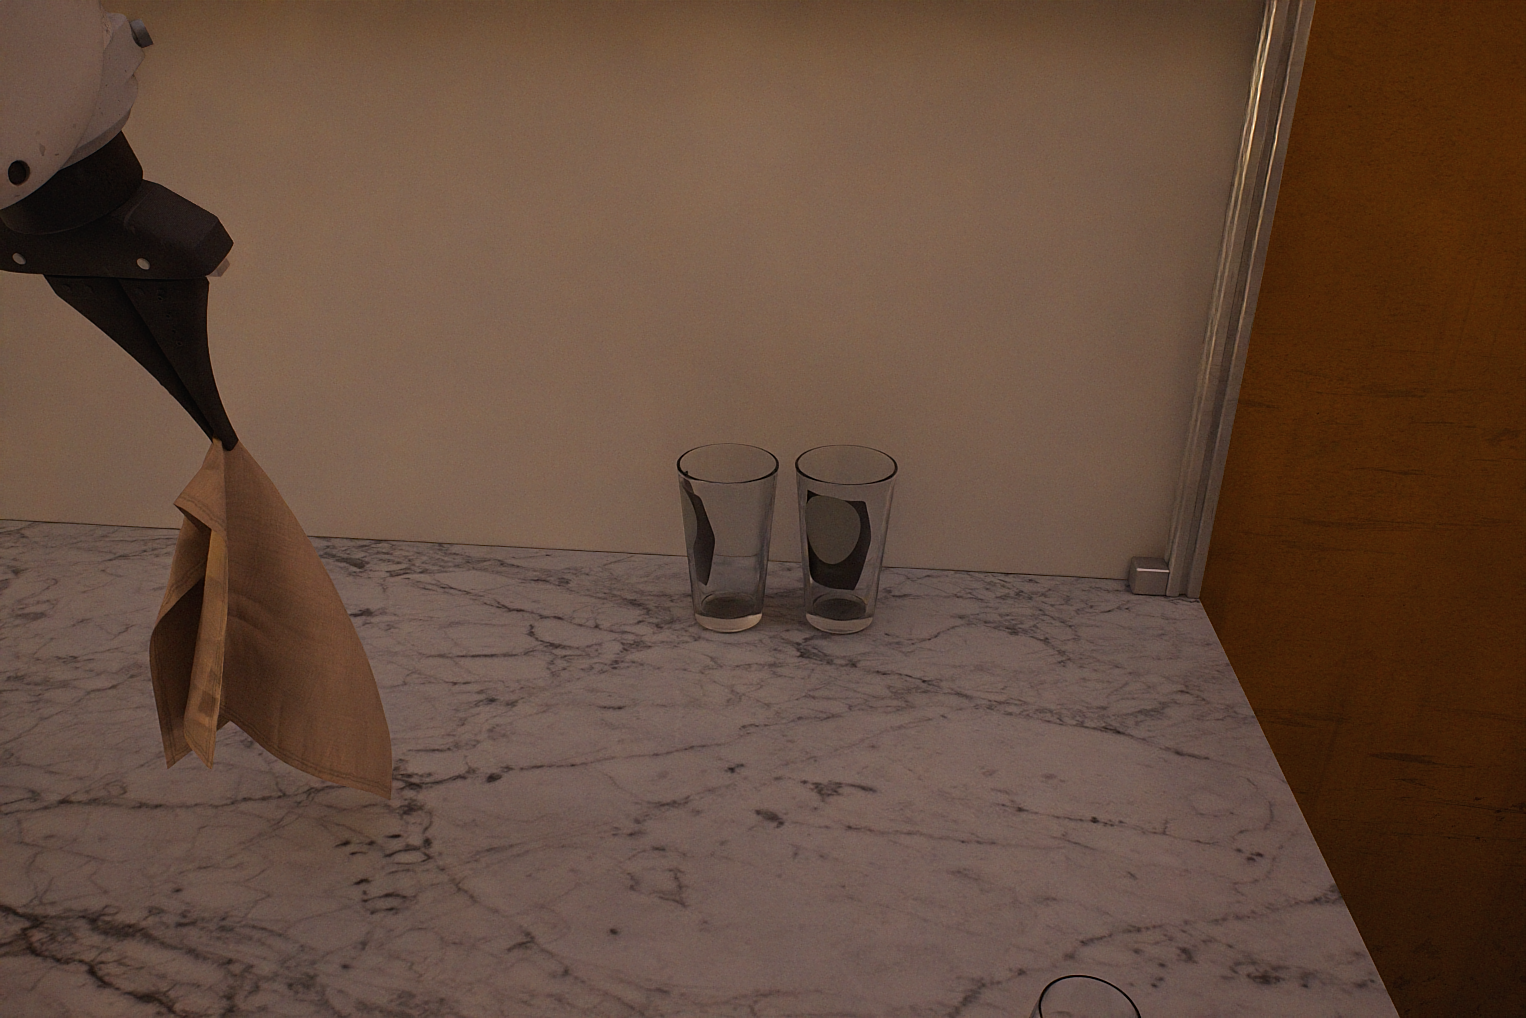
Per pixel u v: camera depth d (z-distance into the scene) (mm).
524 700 936
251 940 708
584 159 1000
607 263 1038
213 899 739
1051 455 1074
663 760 868
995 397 1055
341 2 965
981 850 784
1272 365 1068
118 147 512
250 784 840
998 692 950
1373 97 964
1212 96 930
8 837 788
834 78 952
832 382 1065
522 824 804
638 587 1101
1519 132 964
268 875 758
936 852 782
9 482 1199
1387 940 1340
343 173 1026
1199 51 917
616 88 973
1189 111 937
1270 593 1166
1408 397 1068
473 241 1041
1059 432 1064
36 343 1127
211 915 726
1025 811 820
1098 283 1003
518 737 892
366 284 1068
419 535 1177
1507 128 963
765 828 802
